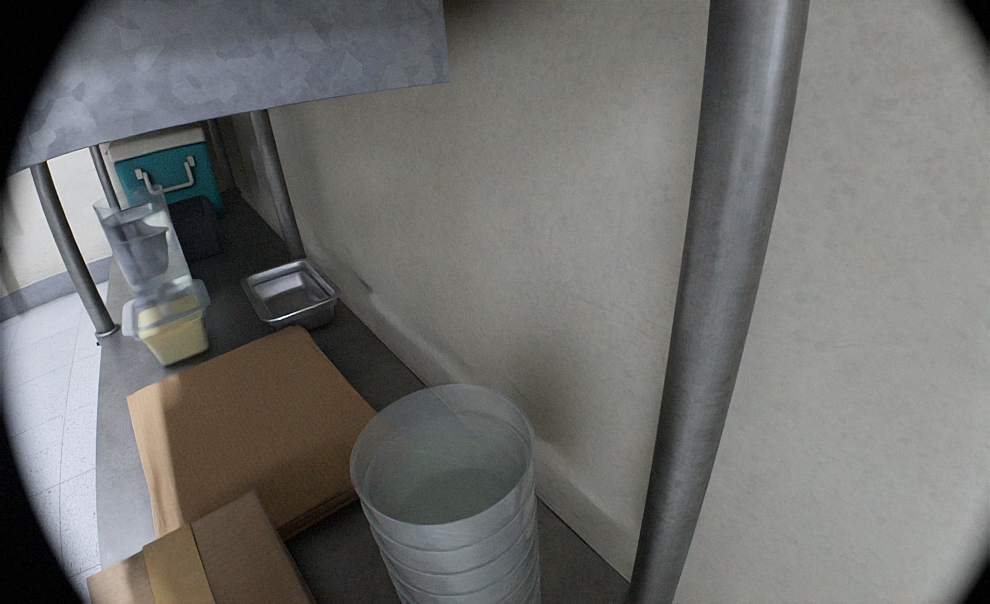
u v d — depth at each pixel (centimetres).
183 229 121.2
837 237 26.9
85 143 25.1
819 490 33.5
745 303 23.1
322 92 33.6
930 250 23.0
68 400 112.8
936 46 19.2
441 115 57.0
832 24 22.8
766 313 32.5
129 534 51.0
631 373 46.2
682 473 29.5
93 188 167.1
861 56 22.3
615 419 51.0
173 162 144.3
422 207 70.4
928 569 27.7
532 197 48.7
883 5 20.4
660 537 33.5
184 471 56.3
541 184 46.8
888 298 25.6
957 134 20.0
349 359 82.7
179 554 37.2
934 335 24.1
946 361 23.9
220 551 37.8
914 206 22.9
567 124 41.1
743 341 24.8
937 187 21.7
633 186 37.9
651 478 32.4
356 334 89.8
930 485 26.5
